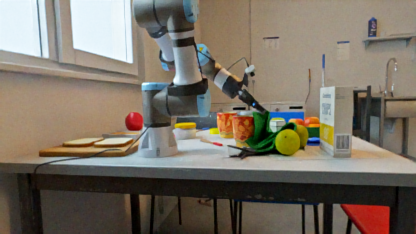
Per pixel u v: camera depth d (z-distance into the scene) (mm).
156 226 1868
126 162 685
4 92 775
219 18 3298
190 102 709
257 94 3294
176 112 734
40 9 994
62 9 1043
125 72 1530
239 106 2736
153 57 1751
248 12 3226
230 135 1046
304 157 688
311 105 3184
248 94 823
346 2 3012
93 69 1275
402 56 2954
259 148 786
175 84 709
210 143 940
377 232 867
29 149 856
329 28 3070
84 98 1126
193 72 696
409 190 565
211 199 2379
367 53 3018
